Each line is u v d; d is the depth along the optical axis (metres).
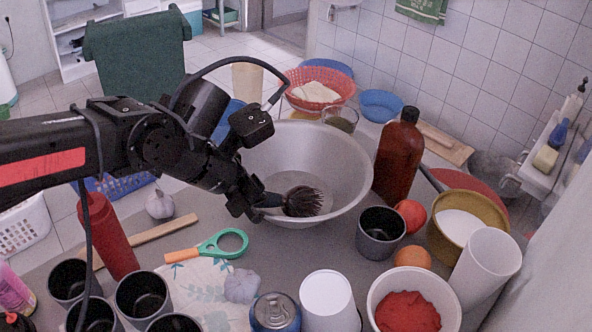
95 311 0.466
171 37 2.058
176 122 0.360
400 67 2.389
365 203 0.721
